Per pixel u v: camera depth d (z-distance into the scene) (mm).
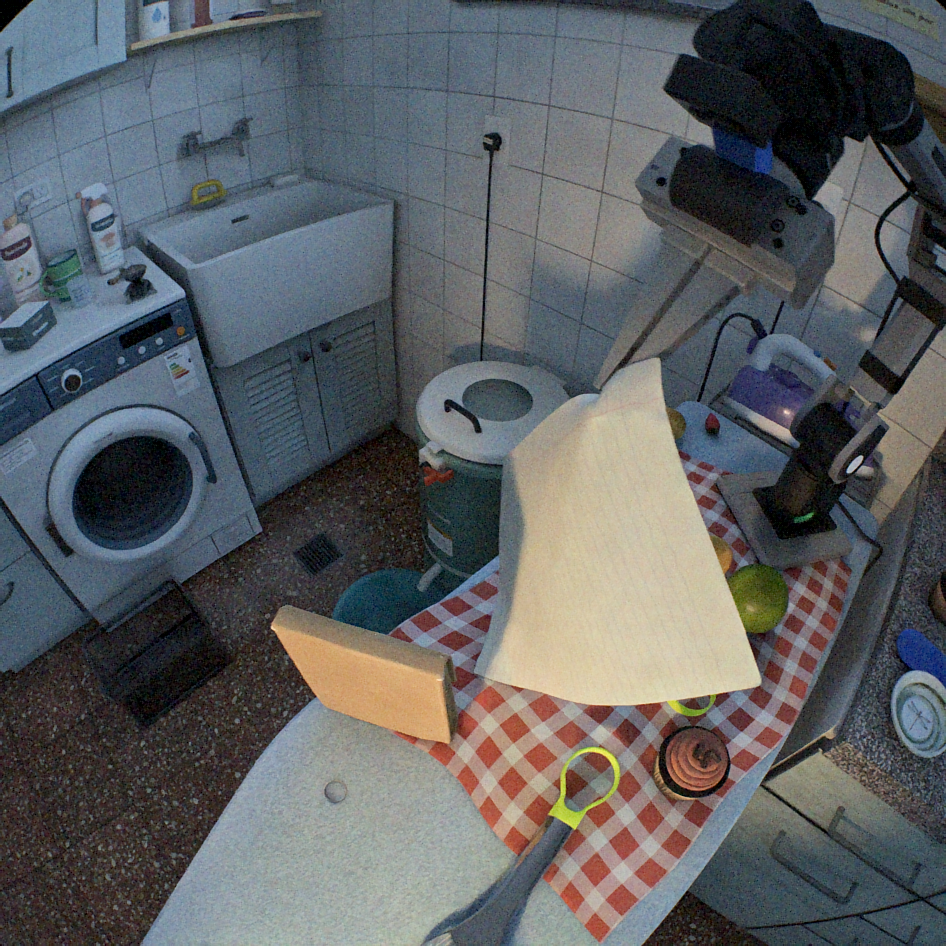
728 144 220
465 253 1284
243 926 302
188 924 292
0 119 724
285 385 1470
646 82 731
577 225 1013
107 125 1009
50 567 1146
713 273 269
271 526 1662
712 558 283
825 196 633
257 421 1467
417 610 1483
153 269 1110
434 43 961
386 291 1496
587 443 307
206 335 1176
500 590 515
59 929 692
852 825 445
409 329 1631
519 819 388
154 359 1059
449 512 1173
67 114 890
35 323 871
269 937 299
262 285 1185
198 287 1069
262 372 1396
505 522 505
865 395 474
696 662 312
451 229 1272
